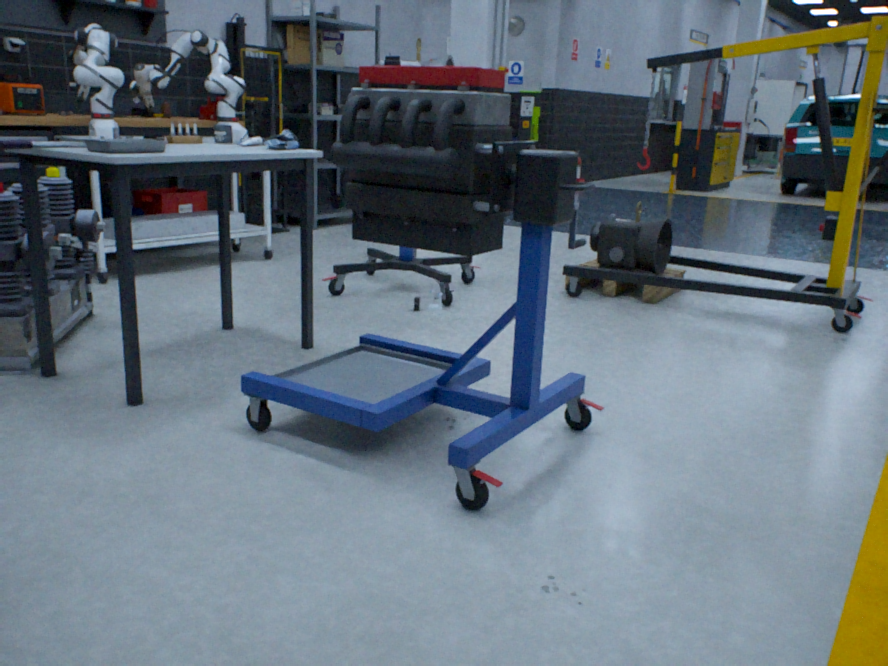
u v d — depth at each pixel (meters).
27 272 3.436
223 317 3.841
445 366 2.934
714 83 11.776
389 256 4.948
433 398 2.618
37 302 3.036
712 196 11.516
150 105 5.486
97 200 4.549
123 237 2.697
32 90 4.821
